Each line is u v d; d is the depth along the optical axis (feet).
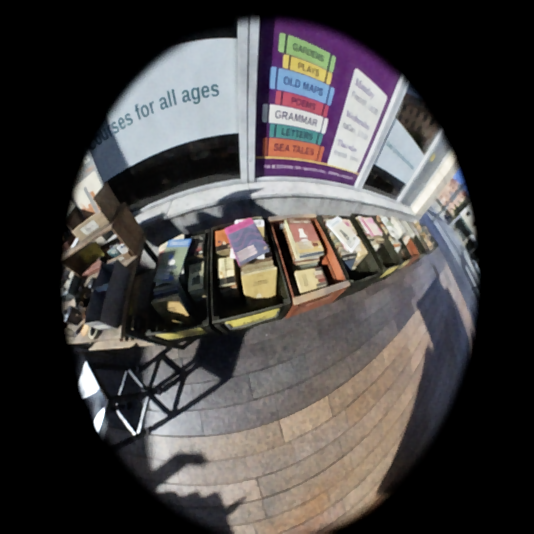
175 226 3.511
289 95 2.188
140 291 2.593
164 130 1.914
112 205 1.183
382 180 6.232
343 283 2.406
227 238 2.585
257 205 4.052
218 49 1.061
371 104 2.185
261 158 3.544
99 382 1.042
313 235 2.776
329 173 4.427
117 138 1.310
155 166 4.952
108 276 1.425
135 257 1.839
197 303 2.540
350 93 2.048
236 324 2.189
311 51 1.295
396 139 3.022
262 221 2.727
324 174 4.441
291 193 3.954
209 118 2.207
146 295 2.584
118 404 1.687
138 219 2.933
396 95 1.634
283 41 1.132
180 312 2.132
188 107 1.797
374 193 5.454
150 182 4.045
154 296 1.876
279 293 2.728
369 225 3.350
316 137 3.240
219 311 2.361
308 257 2.605
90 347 1.586
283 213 4.612
